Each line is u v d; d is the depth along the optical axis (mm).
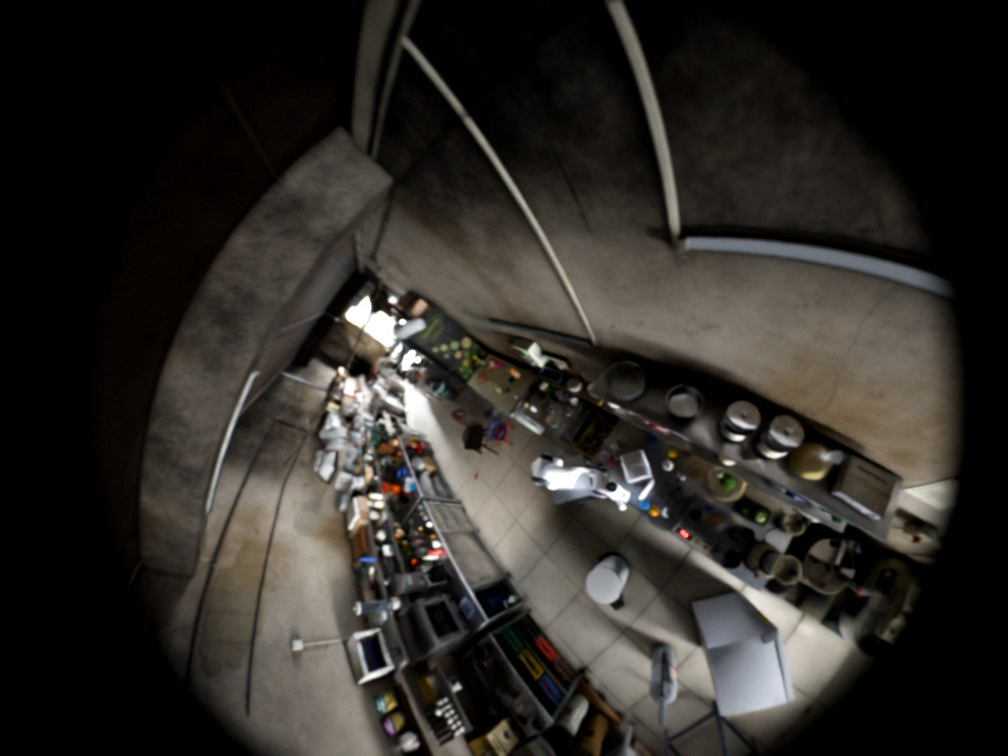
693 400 846
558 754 755
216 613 523
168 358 421
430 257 1497
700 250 403
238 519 1151
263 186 452
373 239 1828
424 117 425
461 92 322
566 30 140
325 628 1015
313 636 900
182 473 530
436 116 412
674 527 1148
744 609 847
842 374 301
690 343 700
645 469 1261
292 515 1662
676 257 470
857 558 497
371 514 2346
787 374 458
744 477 785
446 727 697
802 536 784
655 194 364
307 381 4210
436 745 621
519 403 2515
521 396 2548
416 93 348
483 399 4286
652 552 1709
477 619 1520
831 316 256
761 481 727
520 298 1292
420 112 410
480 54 221
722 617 889
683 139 232
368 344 7347
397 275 2693
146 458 381
